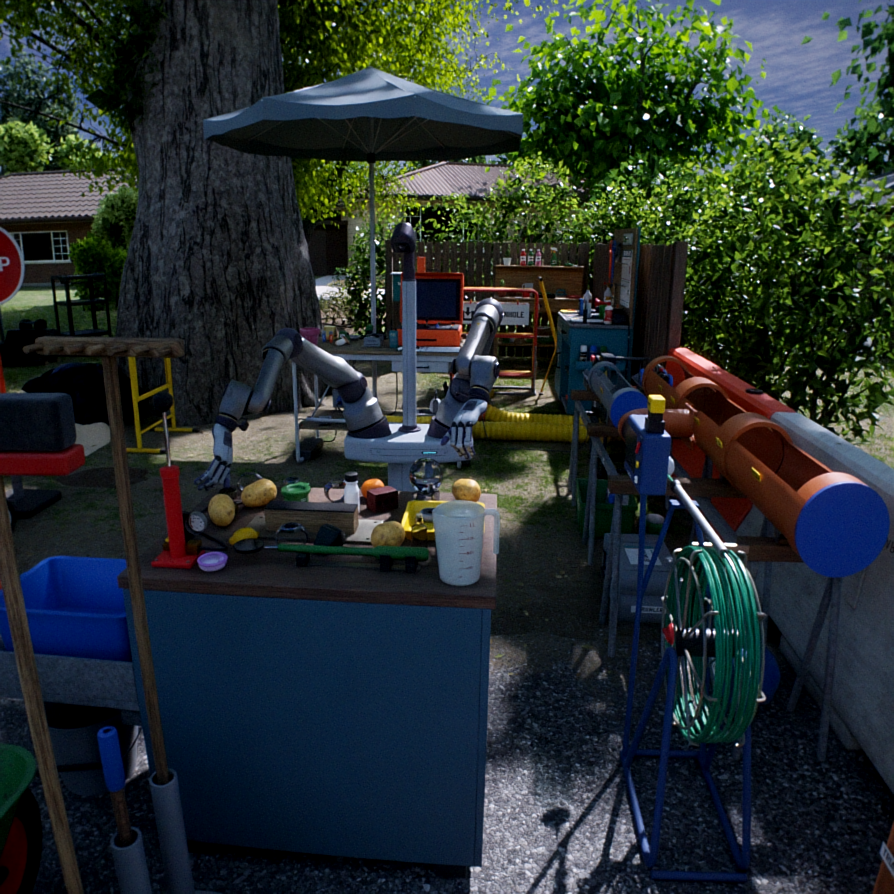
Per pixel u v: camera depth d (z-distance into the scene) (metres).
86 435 5.530
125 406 6.252
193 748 1.682
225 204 6.154
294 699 1.617
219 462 1.974
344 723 1.622
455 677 1.563
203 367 6.113
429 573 1.605
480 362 2.023
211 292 6.125
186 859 1.531
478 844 1.686
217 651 1.600
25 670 1.008
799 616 2.610
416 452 2.522
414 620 1.534
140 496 4.401
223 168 6.093
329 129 5.608
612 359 4.634
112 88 6.093
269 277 6.393
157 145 6.071
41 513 4.102
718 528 2.382
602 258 8.420
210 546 1.734
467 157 5.832
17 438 0.898
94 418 5.847
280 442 5.593
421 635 1.542
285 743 1.653
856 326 4.666
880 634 2.156
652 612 2.952
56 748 1.908
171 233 6.109
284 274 6.545
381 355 4.731
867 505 1.768
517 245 9.810
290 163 6.757
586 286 9.327
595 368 3.759
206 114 5.983
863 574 2.289
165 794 1.458
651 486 1.850
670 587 1.964
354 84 4.523
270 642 1.581
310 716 1.625
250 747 1.666
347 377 2.476
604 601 2.886
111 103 6.029
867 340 4.515
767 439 2.608
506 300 8.750
